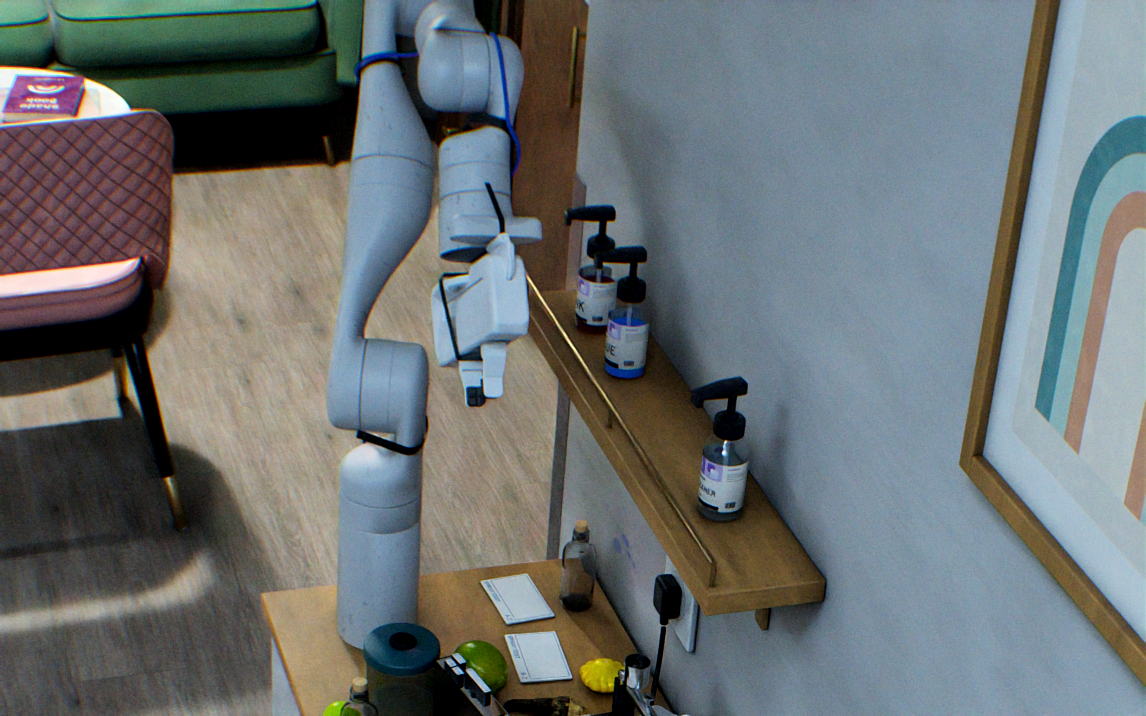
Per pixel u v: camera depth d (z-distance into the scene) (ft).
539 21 15.662
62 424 14.584
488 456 14.885
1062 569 5.341
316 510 14.095
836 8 6.285
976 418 5.654
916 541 6.218
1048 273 5.300
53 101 15.025
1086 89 5.037
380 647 7.797
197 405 14.984
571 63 14.713
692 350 7.636
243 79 17.565
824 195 6.509
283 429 14.857
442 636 8.358
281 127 18.993
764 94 6.824
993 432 5.648
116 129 12.211
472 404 7.197
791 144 6.683
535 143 16.047
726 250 7.253
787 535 6.985
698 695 7.965
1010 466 5.587
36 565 13.231
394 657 7.760
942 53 5.737
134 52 17.018
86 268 12.948
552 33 15.422
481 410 15.375
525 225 6.959
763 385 7.097
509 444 15.046
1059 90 5.147
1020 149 5.284
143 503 13.922
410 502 7.974
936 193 5.864
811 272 6.658
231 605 13.144
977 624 5.938
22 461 14.156
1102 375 5.130
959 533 5.973
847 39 6.244
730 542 6.911
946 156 5.787
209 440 14.633
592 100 8.303
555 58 15.420
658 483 6.994
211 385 15.225
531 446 15.059
